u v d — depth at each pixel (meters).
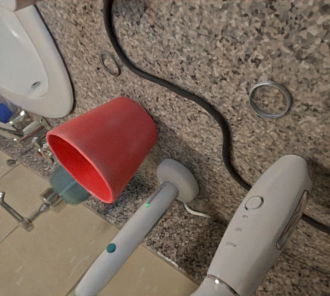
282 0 0.154
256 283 0.157
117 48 0.268
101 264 0.288
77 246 0.443
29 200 0.569
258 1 0.162
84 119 0.282
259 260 0.159
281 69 0.180
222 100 0.230
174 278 0.358
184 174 0.337
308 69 0.169
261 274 0.159
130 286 0.367
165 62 0.244
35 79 0.610
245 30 0.178
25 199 0.575
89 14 0.269
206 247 0.357
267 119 0.213
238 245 0.166
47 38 0.341
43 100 0.495
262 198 0.189
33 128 0.589
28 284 0.416
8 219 0.542
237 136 0.247
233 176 0.281
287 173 0.197
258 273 0.157
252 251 0.162
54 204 0.398
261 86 0.197
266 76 0.190
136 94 0.308
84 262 0.416
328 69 0.162
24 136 0.578
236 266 0.158
